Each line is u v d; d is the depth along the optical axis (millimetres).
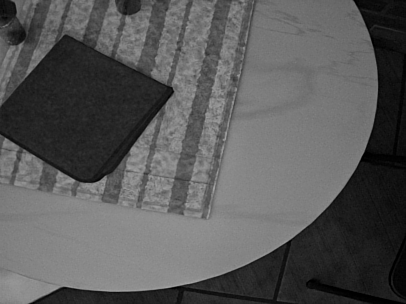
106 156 726
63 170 724
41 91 741
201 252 718
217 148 743
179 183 731
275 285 1414
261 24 788
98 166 723
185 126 747
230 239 723
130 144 733
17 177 724
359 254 1437
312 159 750
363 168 1487
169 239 720
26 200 722
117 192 726
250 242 723
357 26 795
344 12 799
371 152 1498
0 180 722
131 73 747
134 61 763
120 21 776
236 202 734
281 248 1435
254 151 749
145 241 718
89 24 773
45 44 764
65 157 723
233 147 749
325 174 746
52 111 736
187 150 741
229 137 751
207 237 722
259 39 783
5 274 734
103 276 706
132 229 721
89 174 721
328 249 1437
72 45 751
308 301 1406
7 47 766
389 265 1434
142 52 767
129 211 725
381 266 1433
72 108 737
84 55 752
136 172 732
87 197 723
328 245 1440
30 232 713
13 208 719
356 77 778
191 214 724
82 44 750
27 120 732
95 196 723
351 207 1464
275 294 1409
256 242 724
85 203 725
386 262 1435
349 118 764
